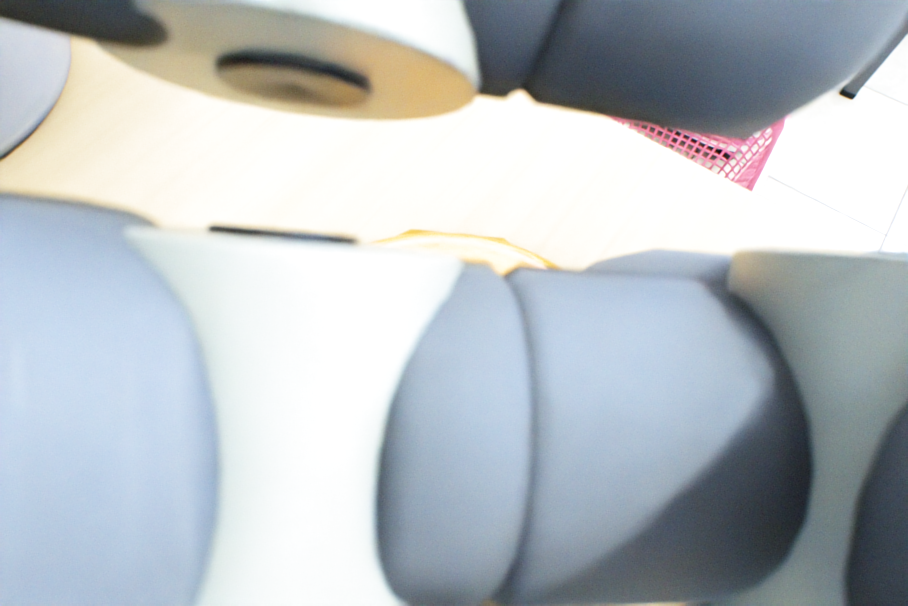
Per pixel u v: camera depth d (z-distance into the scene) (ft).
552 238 0.289
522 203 0.299
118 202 0.296
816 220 3.761
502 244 0.269
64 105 0.327
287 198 0.298
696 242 0.289
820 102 4.270
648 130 3.798
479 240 0.270
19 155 0.310
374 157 0.312
